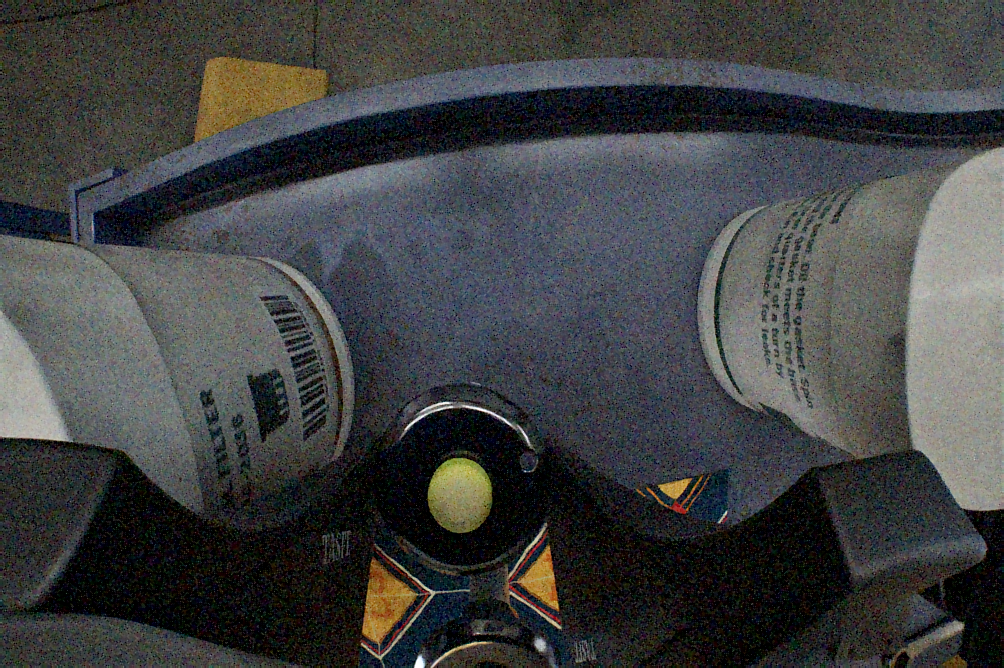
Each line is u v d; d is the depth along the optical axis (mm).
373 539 128
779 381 163
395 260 226
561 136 224
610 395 235
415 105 183
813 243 138
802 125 227
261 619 53
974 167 85
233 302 134
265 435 129
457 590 239
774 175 229
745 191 229
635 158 226
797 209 163
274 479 135
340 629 92
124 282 87
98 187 177
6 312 54
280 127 181
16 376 51
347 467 105
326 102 181
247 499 115
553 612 243
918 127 214
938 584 184
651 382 235
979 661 155
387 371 230
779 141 227
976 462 86
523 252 228
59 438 53
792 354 148
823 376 131
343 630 94
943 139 230
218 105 818
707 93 194
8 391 51
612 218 228
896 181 109
